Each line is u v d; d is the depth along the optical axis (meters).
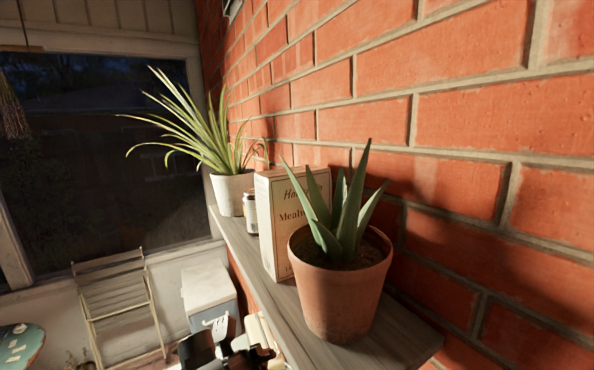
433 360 0.293
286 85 0.525
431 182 0.258
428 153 0.258
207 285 1.428
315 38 0.406
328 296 0.233
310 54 0.422
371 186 0.342
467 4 0.200
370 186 0.344
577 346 0.165
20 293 1.285
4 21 1.040
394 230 0.316
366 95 0.324
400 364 0.236
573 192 0.158
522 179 0.185
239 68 0.816
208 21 1.154
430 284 0.278
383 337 0.270
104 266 1.526
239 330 1.448
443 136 0.237
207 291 1.373
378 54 0.292
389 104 0.291
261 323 0.854
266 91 0.639
